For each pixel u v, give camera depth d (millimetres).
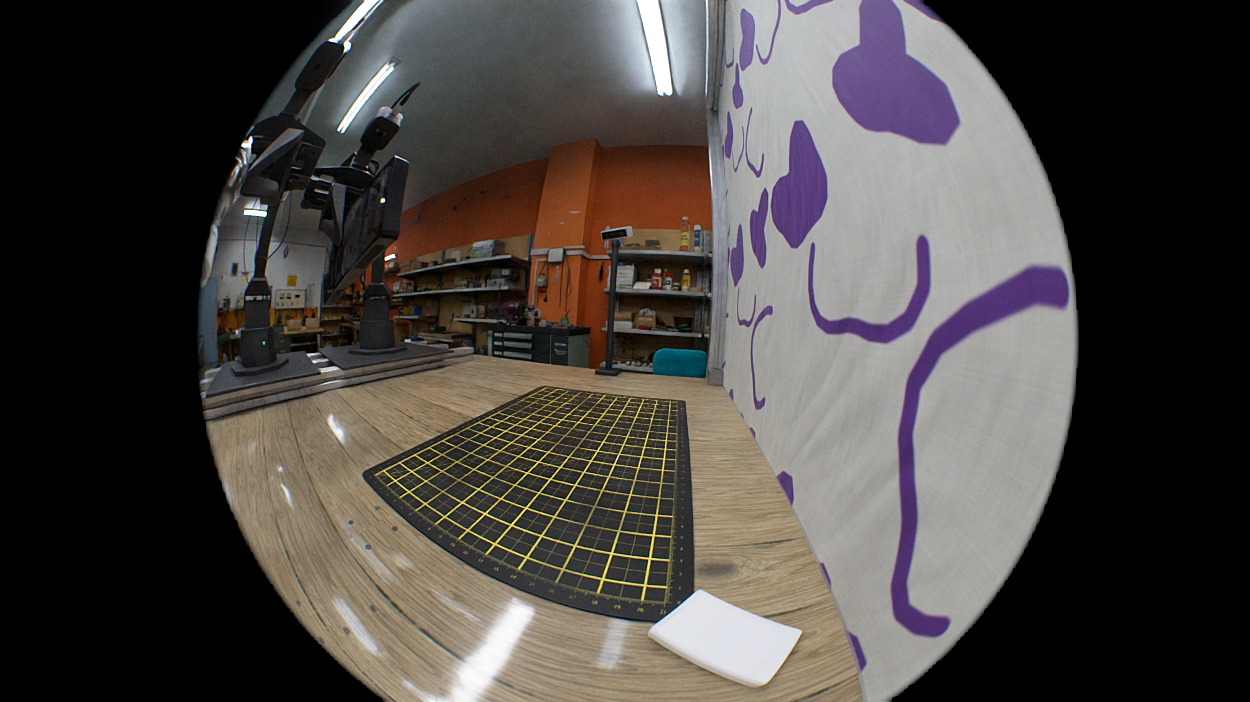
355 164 110
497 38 651
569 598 91
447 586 69
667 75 1239
